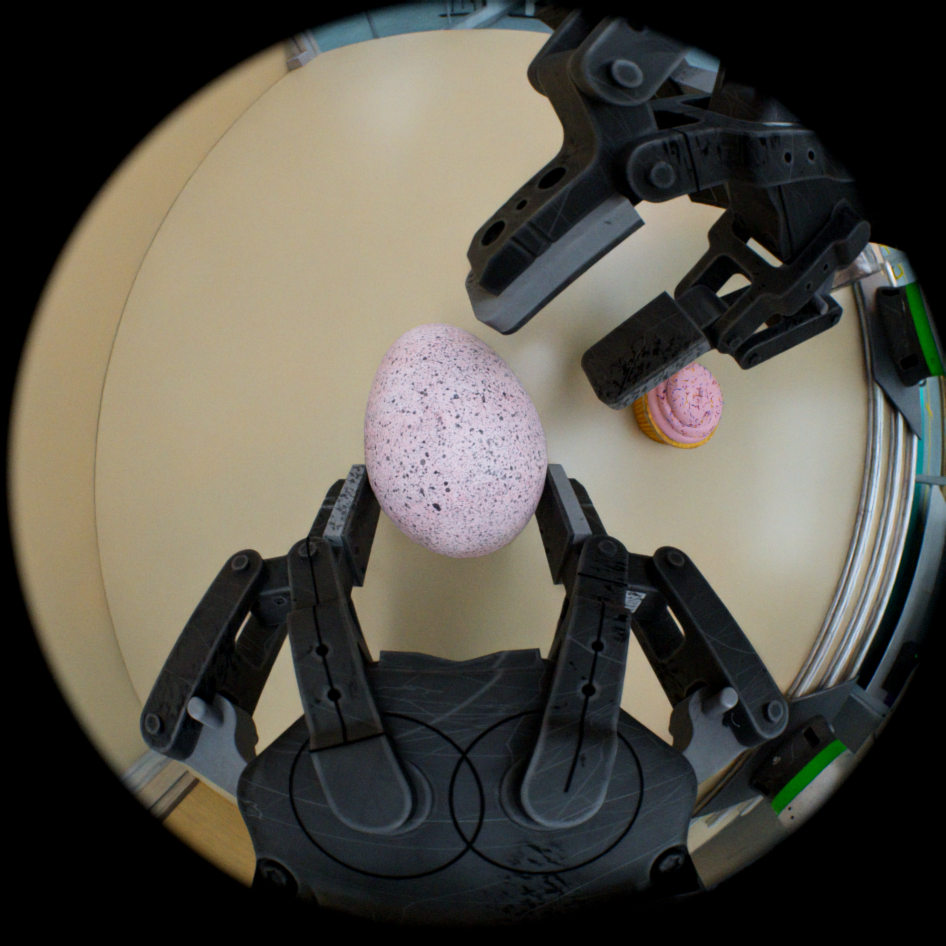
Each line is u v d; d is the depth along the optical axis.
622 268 0.214
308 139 0.217
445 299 0.223
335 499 0.098
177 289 0.235
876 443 0.185
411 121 0.211
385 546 0.235
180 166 0.188
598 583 0.070
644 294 0.215
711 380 0.166
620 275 0.215
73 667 0.143
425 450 0.081
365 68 0.202
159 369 0.241
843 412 0.205
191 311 0.235
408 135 0.213
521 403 0.091
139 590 0.262
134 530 0.256
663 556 0.076
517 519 0.094
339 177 0.219
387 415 0.085
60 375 0.154
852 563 0.200
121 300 0.230
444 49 0.194
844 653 0.199
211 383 0.237
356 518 0.090
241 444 0.238
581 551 0.081
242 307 0.231
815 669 0.203
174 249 0.233
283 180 0.222
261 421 0.236
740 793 0.210
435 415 0.081
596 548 0.079
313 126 0.215
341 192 0.221
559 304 0.219
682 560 0.073
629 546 0.226
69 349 0.159
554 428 0.225
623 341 0.090
